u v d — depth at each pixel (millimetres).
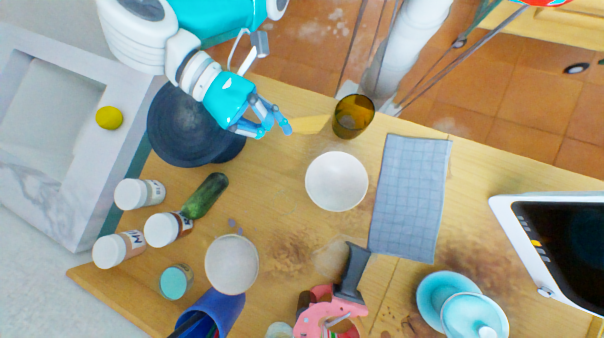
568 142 1030
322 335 329
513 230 314
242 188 425
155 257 445
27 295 347
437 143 361
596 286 241
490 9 908
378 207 369
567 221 243
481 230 338
